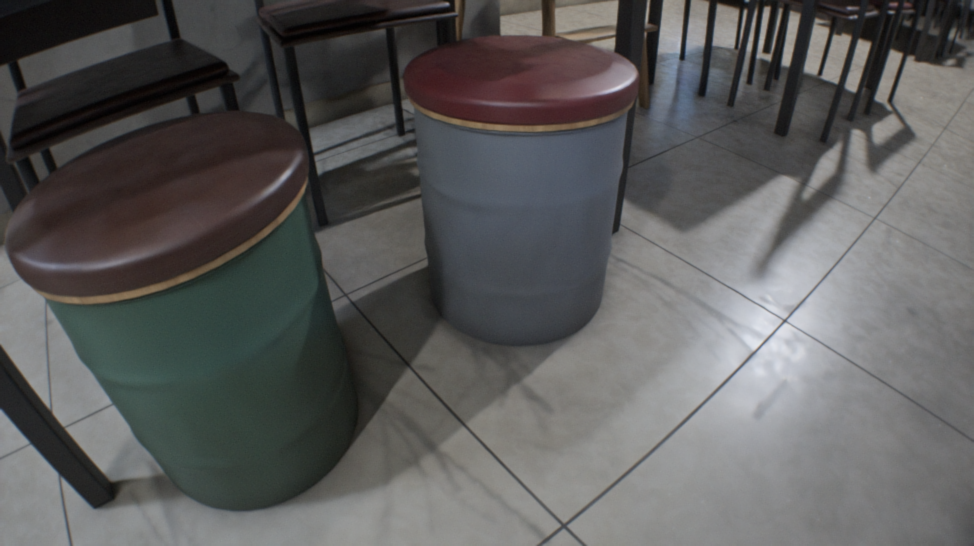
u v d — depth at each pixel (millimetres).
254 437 580
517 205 736
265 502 652
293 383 592
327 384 661
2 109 1058
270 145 533
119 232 407
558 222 763
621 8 890
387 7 1061
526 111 642
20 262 394
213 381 509
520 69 707
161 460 594
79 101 688
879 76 1765
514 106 641
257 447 590
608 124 711
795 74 1508
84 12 464
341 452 727
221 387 519
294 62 1002
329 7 1108
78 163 527
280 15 1075
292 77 1015
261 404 564
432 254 900
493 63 731
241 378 529
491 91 654
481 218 765
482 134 685
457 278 860
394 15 1044
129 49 1219
